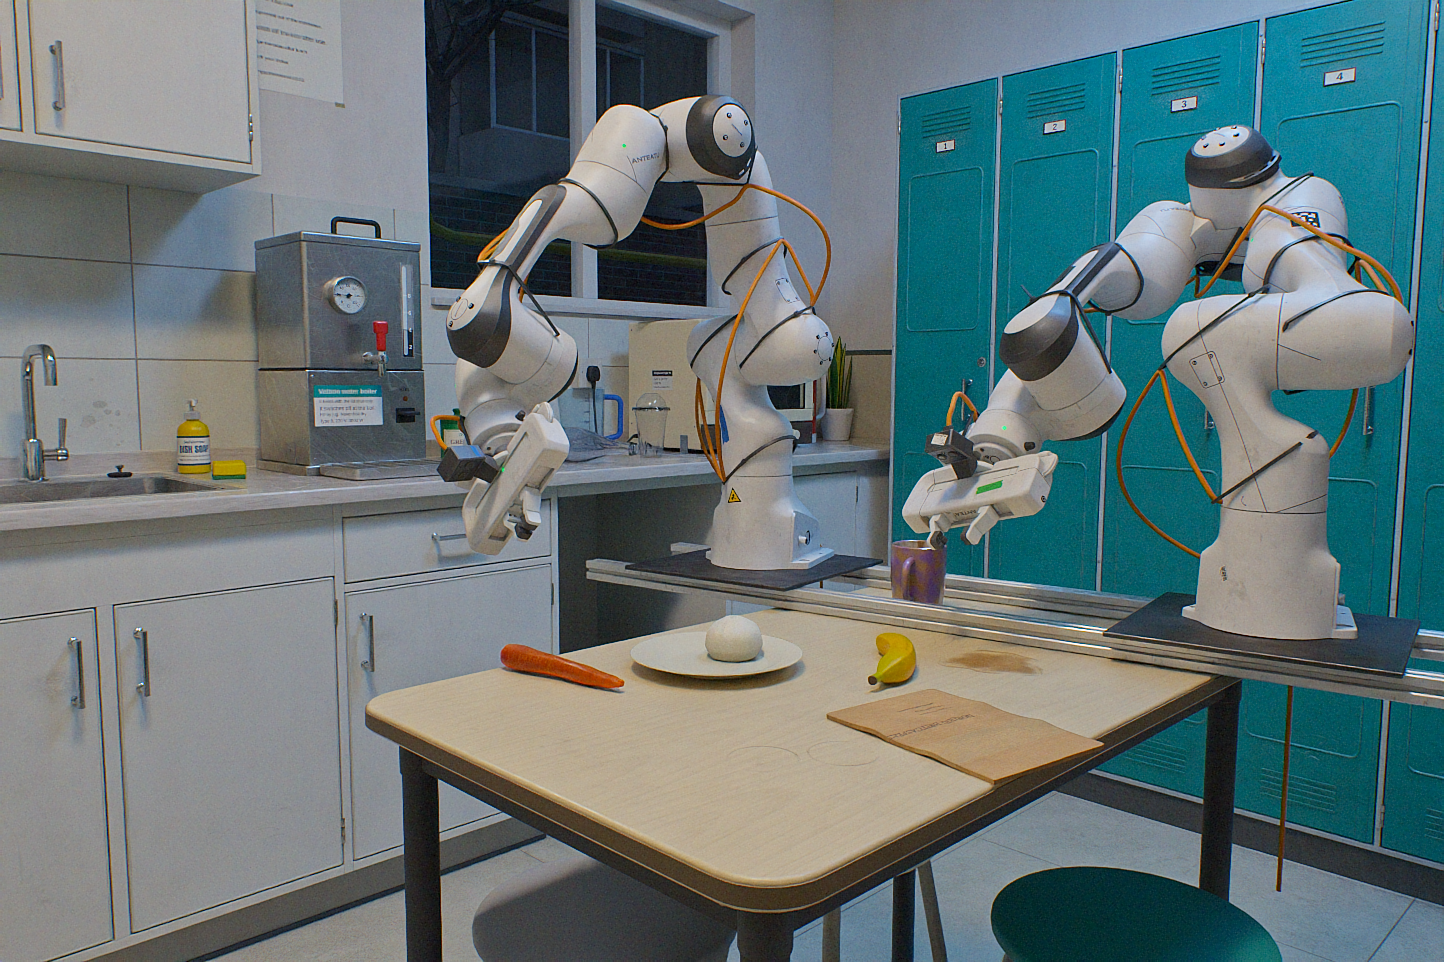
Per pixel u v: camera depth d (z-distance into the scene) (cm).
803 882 70.2
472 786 100.4
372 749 211.2
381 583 209.9
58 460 209.1
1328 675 112.6
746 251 156.3
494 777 89.4
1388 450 218.6
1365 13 216.2
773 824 78.3
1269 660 115.4
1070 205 263.3
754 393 167.0
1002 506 127.1
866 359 377.0
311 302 220.2
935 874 231.7
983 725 99.4
